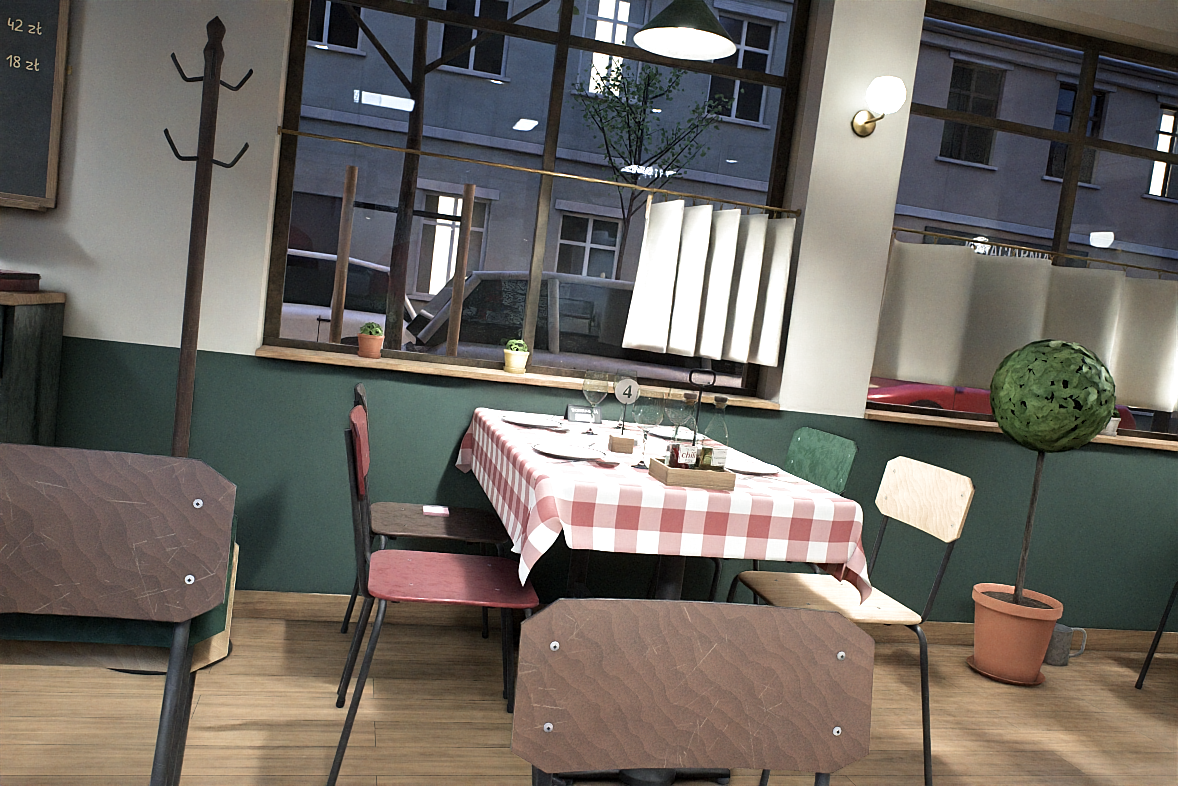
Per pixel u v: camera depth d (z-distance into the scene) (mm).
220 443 2997
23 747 2111
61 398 2875
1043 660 3633
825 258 3408
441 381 3137
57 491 998
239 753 2202
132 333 2901
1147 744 2938
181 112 2863
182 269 2913
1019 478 3705
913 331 3604
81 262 2846
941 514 2476
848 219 3411
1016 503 3715
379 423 3105
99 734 2209
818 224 3386
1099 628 3877
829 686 1045
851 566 2132
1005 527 3715
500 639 3156
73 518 1001
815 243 3392
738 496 2094
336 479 3094
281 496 3059
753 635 1037
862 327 3473
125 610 1005
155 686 2494
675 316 3361
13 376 2473
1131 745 2914
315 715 2441
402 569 2281
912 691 3146
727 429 3394
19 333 2485
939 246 3542
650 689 1004
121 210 2855
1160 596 3931
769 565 3495
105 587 1003
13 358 2459
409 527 2694
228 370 2978
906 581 3639
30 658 1061
